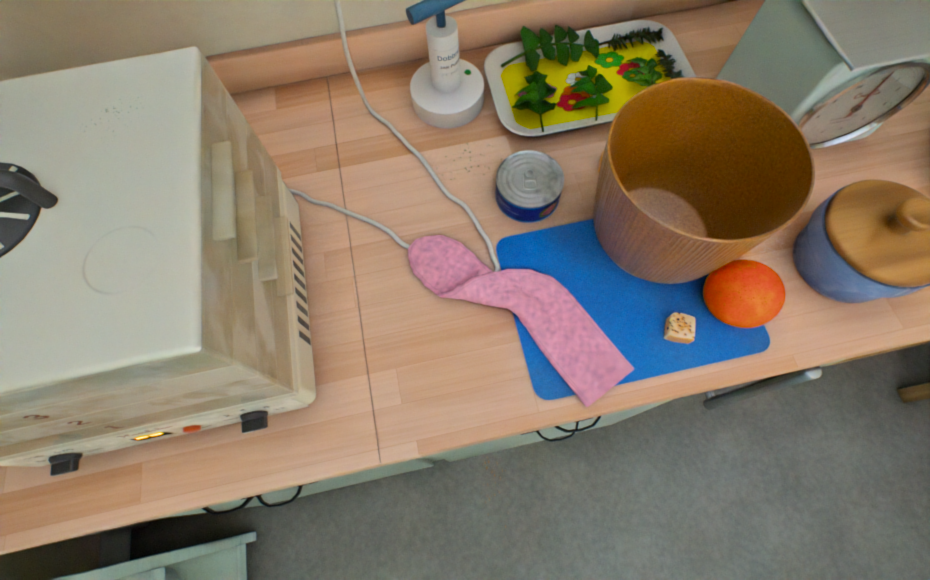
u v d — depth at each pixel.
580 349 0.545
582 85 0.675
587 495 1.293
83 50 0.626
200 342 0.307
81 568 1.135
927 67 0.515
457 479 1.318
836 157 0.644
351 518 1.289
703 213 0.601
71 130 0.370
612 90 0.696
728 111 0.509
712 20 0.748
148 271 0.322
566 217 0.621
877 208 0.515
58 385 0.307
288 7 0.633
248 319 0.408
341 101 0.707
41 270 0.324
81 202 0.344
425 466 1.146
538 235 0.609
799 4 0.531
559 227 0.613
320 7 0.642
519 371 0.547
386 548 1.259
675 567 1.223
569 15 0.719
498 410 0.531
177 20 0.617
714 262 0.469
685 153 0.575
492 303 0.560
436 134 0.679
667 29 0.717
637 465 1.318
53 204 0.343
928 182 0.625
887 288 0.496
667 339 0.550
